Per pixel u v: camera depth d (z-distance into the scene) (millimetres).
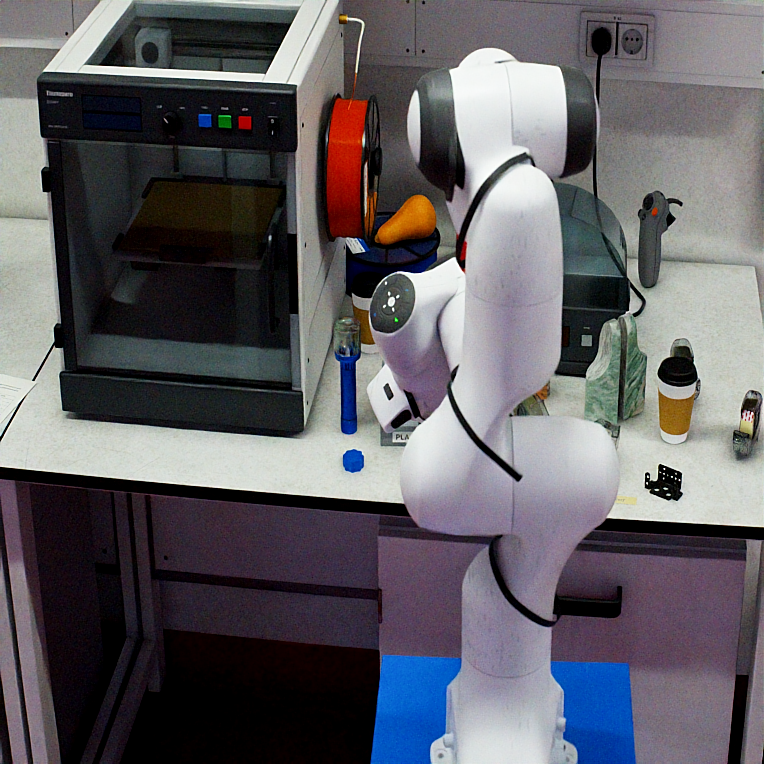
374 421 2607
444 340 2095
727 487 2487
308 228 2511
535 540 1802
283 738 3373
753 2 2889
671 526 2409
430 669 2093
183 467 2471
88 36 2532
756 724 2557
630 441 2587
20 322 2820
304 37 2555
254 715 3428
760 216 3088
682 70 2923
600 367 2578
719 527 2406
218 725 3394
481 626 1842
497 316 1716
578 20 2904
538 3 2897
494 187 1703
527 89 1751
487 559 1864
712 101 3019
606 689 2073
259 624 3458
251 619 3455
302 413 2535
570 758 1951
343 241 2876
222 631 3470
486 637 1843
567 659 2558
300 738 3376
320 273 2634
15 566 2539
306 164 2470
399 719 2009
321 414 2617
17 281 2947
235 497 2434
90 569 3204
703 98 3018
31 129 3110
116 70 2412
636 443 2583
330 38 2649
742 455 2563
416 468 1778
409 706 2031
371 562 3299
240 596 3437
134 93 2374
